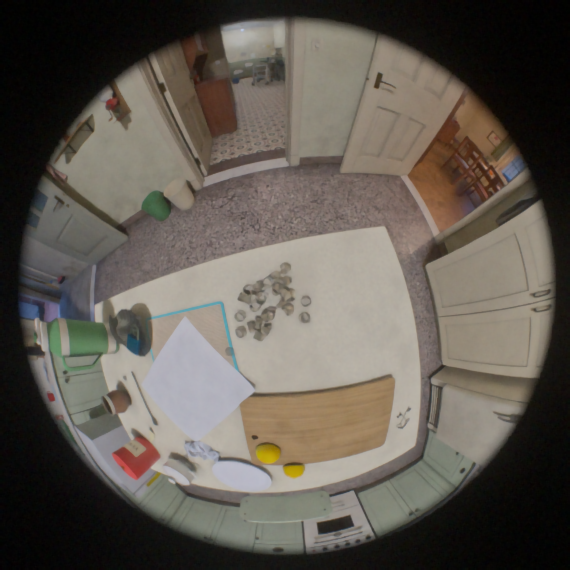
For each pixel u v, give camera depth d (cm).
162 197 107.3
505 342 29.5
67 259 75.7
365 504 39.5
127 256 116.5
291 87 52.9
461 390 51.5
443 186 140.0
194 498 50.6
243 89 214.4
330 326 32.0
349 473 23.2
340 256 34.7
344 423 26.0
